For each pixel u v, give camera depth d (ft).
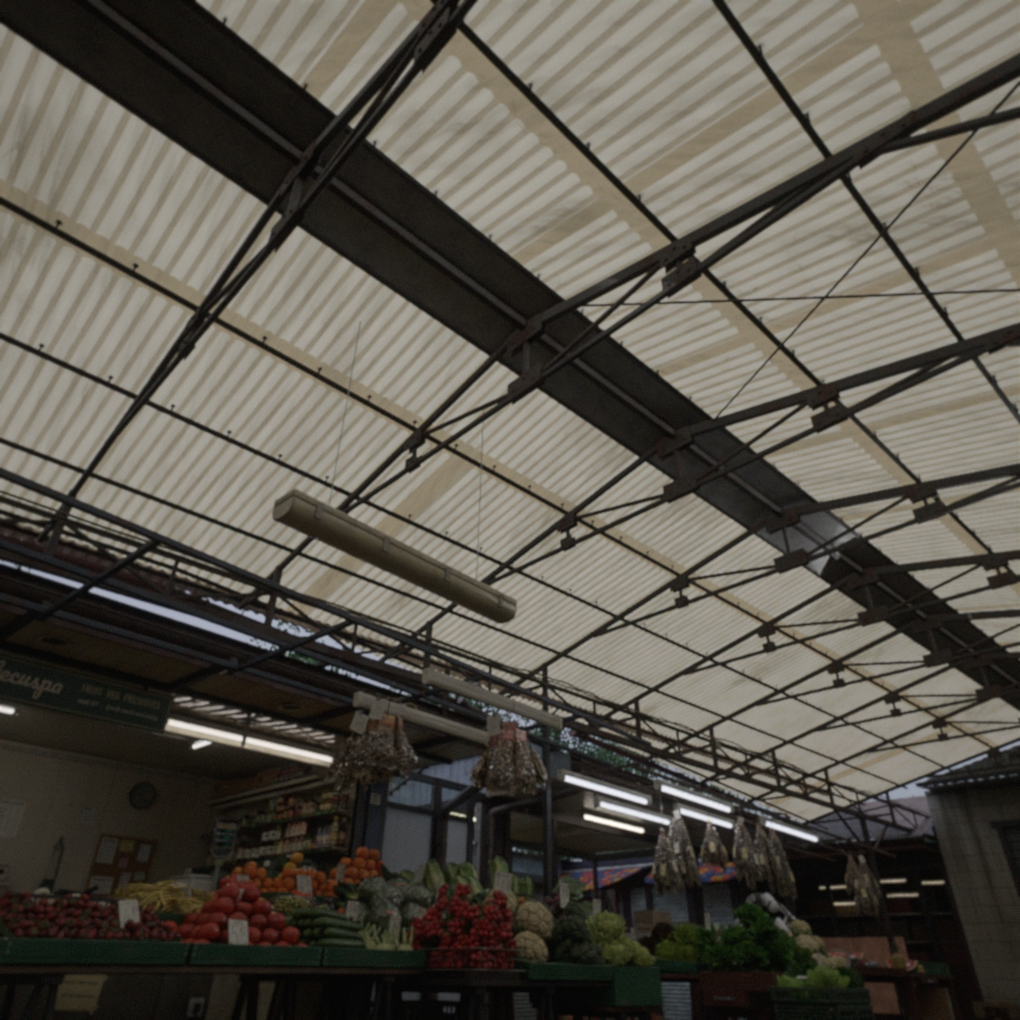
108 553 13.409
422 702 19.078
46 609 11.995
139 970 8.425
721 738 26.855
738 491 16.284
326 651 15.781
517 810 25.444
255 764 24.420
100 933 8.282
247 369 12.162
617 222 9.978
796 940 20.422
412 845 21.718
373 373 12.613
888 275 10.075
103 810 23.235
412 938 11.354
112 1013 12.521
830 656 23.068
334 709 17.278
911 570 18.322
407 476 14.585
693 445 14.797
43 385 11.892
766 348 11.942
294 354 12.108
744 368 12.530
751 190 9.217
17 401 12.005
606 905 44.236
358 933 10.815
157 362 11.834
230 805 25.065
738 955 17.418
